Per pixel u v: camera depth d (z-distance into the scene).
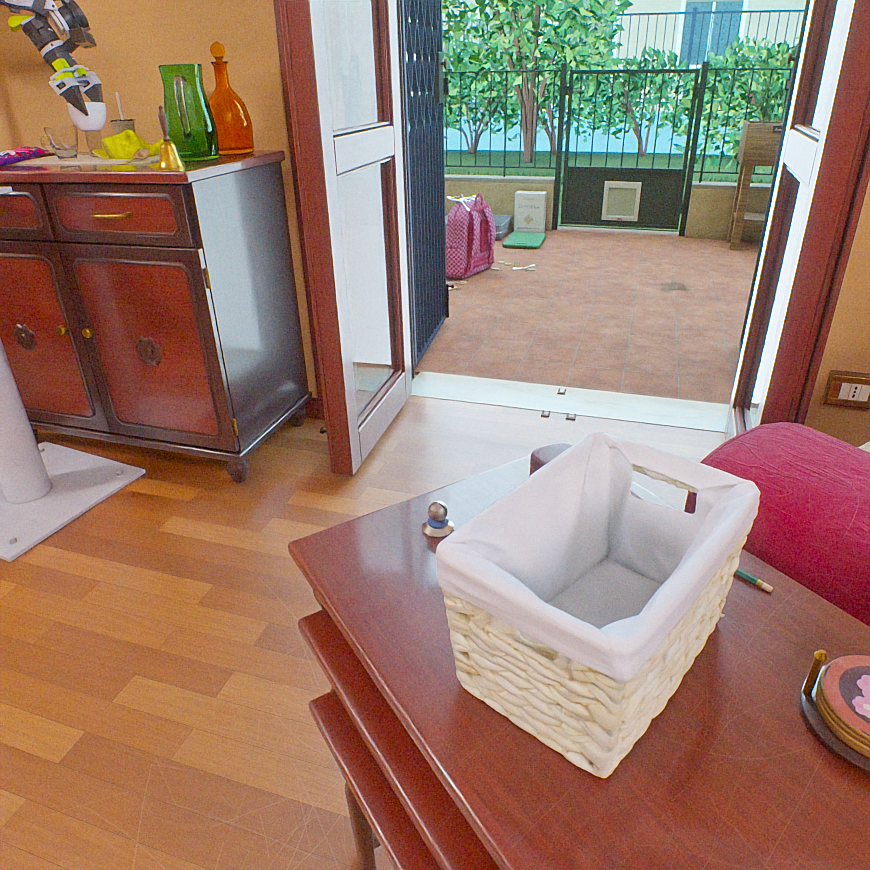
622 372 2.500
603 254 4.125
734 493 0.520
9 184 1.603
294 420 2.142
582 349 2.714
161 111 1.445
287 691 1.228
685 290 3.420
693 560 0.443
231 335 1.698
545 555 0.551
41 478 1.793
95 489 1.832
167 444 1.857
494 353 2.694
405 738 0.550
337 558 0.675
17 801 1.036
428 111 2.386
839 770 0.454
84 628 1.377
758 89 5.106
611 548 0.626
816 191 1.189
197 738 1.140
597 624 0.564
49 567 1.555
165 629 1.373
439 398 2.328
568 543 0.574
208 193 1.532
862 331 1.583
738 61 5.540
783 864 0.400
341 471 1.847
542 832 0.424
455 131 10.167
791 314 1.301
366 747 0.603
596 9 7.248
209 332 1.629
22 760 1.101
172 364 1.714
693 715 0.499
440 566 0.466
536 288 3.495
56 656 1.309
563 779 0.456
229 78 1.763
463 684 0.524
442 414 2.222
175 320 1.643
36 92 1.958
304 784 1.062
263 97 1.760
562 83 4.341
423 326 2.613
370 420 1.932
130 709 1.195
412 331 2.391
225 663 1.290
